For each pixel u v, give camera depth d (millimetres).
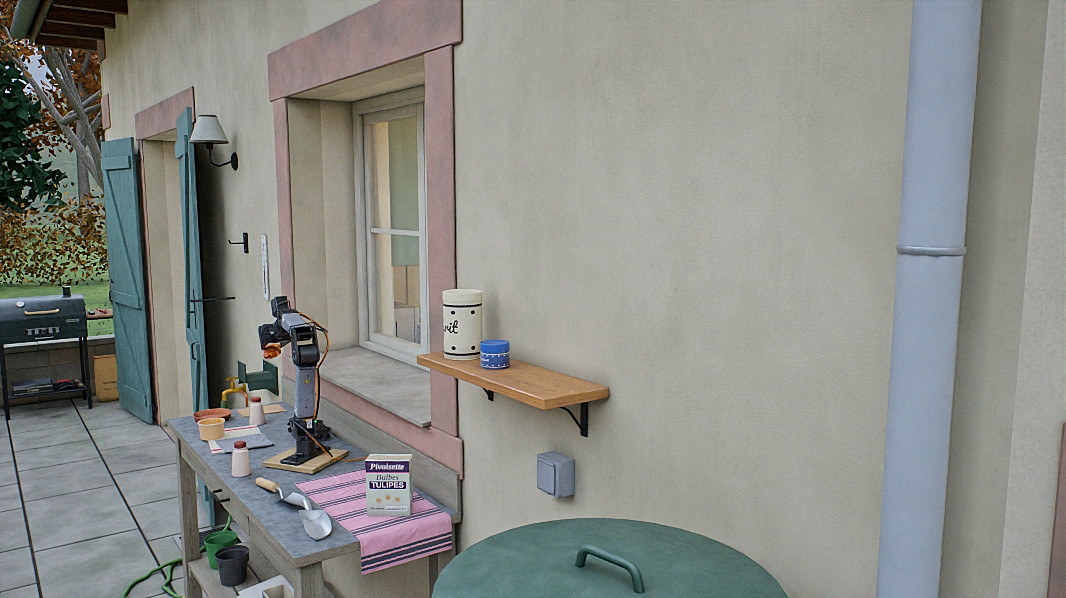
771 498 1363
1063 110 958
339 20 2680
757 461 1382
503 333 2016
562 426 1841
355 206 3405
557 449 1864
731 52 1358
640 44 1536
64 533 4122
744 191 1359
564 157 1756
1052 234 978
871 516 1210
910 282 1021
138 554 3881
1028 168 994
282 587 2622
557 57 1749
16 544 3992
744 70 1339
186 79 4540
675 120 1476
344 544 2049
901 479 1052
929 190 992
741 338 1389
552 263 1823
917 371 1023
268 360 3675
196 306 4065
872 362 1189
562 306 1805
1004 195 1020
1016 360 1024
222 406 3981
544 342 1873
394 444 2558
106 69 6859
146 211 5830
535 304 1891
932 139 984
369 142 3316
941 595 1130
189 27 4390
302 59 2985
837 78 1199
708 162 1419
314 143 3275
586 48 1667
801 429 1302
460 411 2230
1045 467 1005
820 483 1280
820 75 1222
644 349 1594
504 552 1322
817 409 1274
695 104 1433
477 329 1975
